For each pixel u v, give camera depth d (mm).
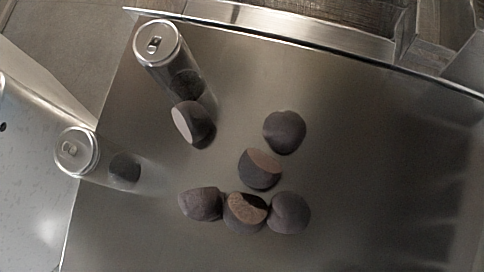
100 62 1680
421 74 617
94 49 1699
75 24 1745
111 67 1668
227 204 553
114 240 605
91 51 1699
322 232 580
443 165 581
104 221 613
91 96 1649
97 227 612
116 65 1668
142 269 592
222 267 583
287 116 579
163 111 642
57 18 1770
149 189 618
